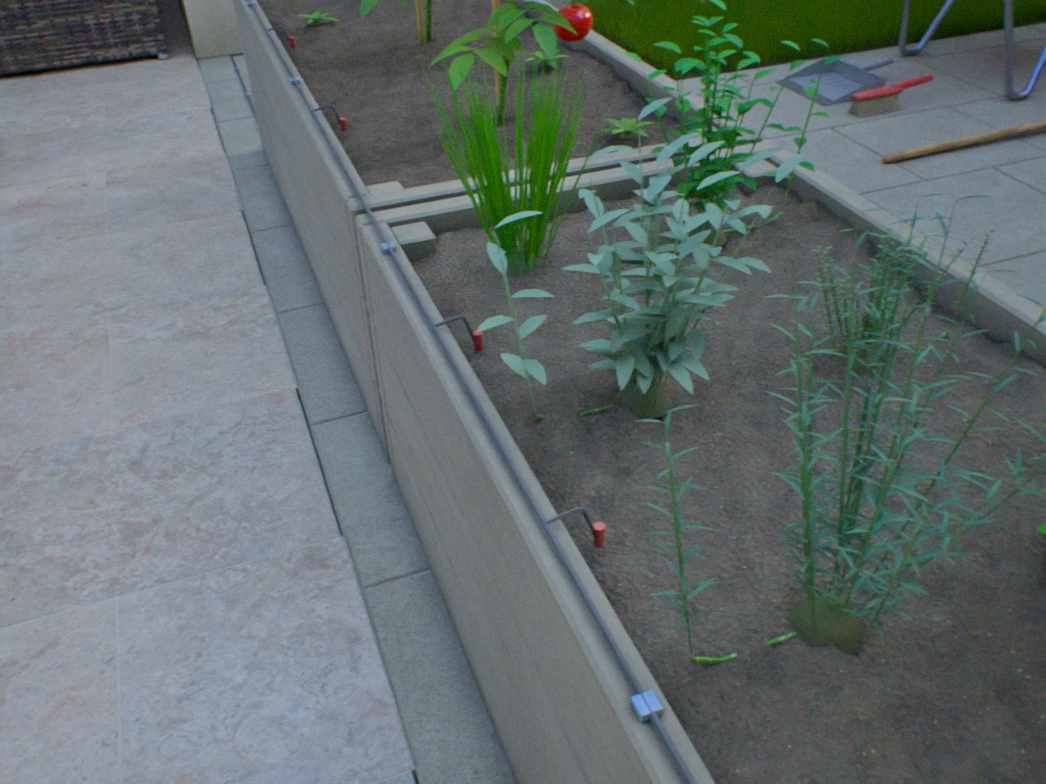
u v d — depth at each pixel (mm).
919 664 688
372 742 1114
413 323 1018
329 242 1591
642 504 823
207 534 1407
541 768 900
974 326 1044
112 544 1397
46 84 3193
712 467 865
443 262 1197
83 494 1489
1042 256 2010
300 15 2095
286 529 1410
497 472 813
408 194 1286
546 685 797
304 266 2081
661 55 3152
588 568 724
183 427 1622
